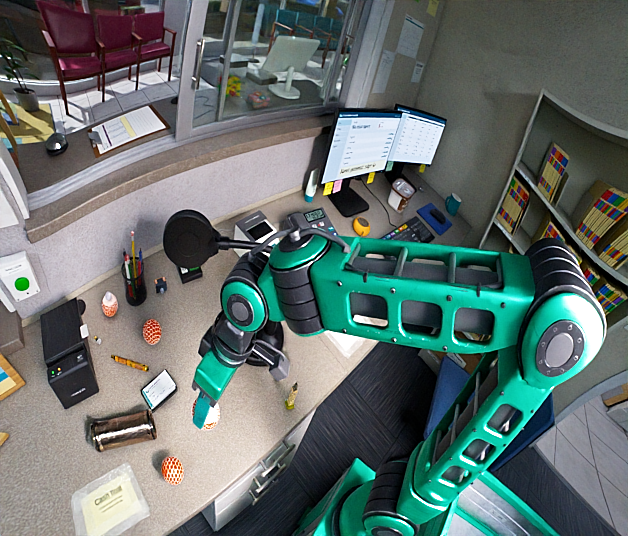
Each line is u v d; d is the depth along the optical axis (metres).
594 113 1.155
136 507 0.575
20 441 0.548
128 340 0.845
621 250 1.032
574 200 1.317
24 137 2.385
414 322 0.334
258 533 1.247
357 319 1.170
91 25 2.914
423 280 0.300
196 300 1.015
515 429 0.301
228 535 1.196
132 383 0.773
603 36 1.085
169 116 1.085
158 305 0.955
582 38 1.121
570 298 0.207
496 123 1.617
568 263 0.230
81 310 0.827
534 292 0.244
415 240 1.577
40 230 0.598
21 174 0.679
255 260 0.427
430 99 1.920
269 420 0.851
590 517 1.638
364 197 1.719
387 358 2.104
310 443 1.611
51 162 0.750
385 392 1.934
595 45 1.103
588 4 1.091
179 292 1.012
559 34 1.166
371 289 0.325
